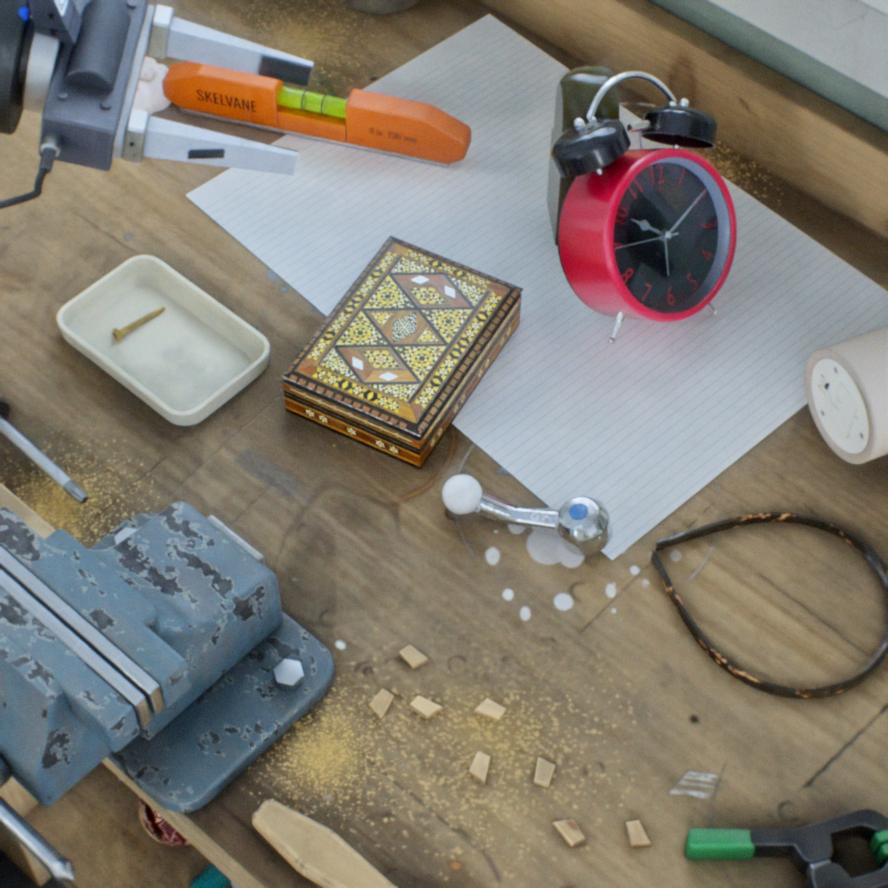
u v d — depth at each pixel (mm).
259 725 964
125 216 1216
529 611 1027
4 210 1219
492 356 1131
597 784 961
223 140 1045
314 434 1104
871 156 1171
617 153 1075
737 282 1183
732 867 932
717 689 997
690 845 921
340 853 919
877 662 999
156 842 1724
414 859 933
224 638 953
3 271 1184
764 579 1041
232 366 1131
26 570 893
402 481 1082
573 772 965
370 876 912
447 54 1320
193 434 1103
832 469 1091
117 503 1070
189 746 956
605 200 1081
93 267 1187
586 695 994
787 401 1122
